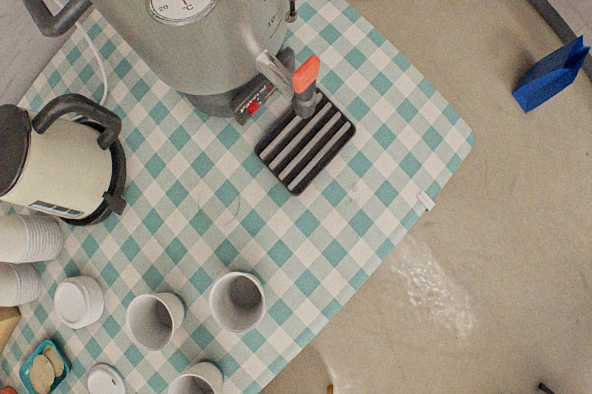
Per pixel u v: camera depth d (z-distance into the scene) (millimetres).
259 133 539
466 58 1322
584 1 1063
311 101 349
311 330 510
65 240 527
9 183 315
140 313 458
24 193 343
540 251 1238
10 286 439
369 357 1212
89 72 556
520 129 1289
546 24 1341
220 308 451
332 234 523
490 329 1212
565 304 1212
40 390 491
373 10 1345
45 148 354
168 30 253
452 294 1230
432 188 528
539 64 1213
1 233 379
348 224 524
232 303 497
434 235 1253
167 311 508
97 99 550
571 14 1177
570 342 1193
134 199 532
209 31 272
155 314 499
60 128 394
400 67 548
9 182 315
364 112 541
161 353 507
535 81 1132
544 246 1240
